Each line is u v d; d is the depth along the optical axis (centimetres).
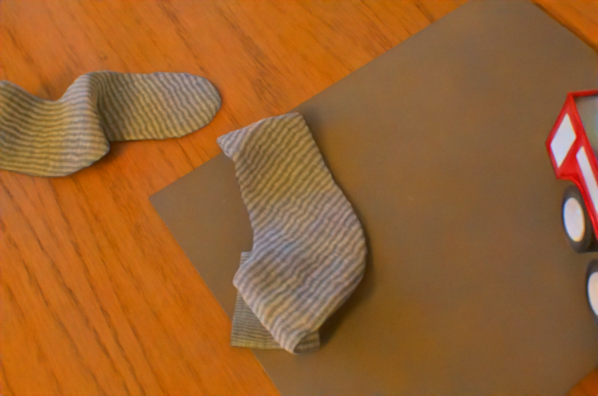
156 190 46.3
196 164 47.2
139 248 44.1
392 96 48.6
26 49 54.5
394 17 53.1
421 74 49.4
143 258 43.7
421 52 50.5
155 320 41.4
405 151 46.0
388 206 43.9
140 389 39.2
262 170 45.2
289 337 37.7
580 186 38.0
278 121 46.3
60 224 45.5
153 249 44.0
